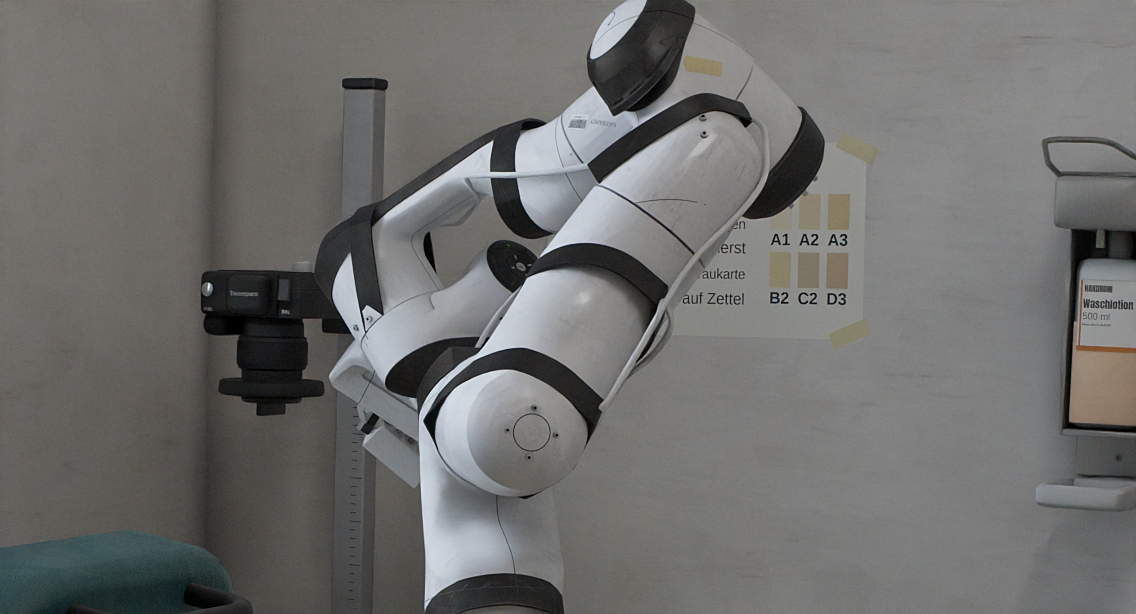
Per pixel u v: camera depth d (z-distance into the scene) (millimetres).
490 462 1915
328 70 3013
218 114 3093
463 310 2331
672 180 1976
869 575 2741
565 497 2911
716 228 1994
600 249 1974
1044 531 2642
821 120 2721
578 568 2911
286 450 3088
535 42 2878
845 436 2740
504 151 2254
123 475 2994
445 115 2942
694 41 2045
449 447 1959
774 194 2090
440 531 2037
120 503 2993
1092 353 2511
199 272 3098
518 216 2250
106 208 2921
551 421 1907
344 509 2928
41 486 2856
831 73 2711
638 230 1974
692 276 2006
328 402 3053
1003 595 2670
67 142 2846
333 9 3002
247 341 2728
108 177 2919
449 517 2041
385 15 2969
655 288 1972
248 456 3115
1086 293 2508
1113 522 2605
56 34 2811
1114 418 2506
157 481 3056
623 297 1974
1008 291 2638
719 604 2830
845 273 2723
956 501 2686
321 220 3036
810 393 2756
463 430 1923
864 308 2717
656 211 1974
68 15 2827
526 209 2240
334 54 3007
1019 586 2660
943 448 2688
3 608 1177
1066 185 2450
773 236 2759
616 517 2882
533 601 1988
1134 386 2493
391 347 2328
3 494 2797
